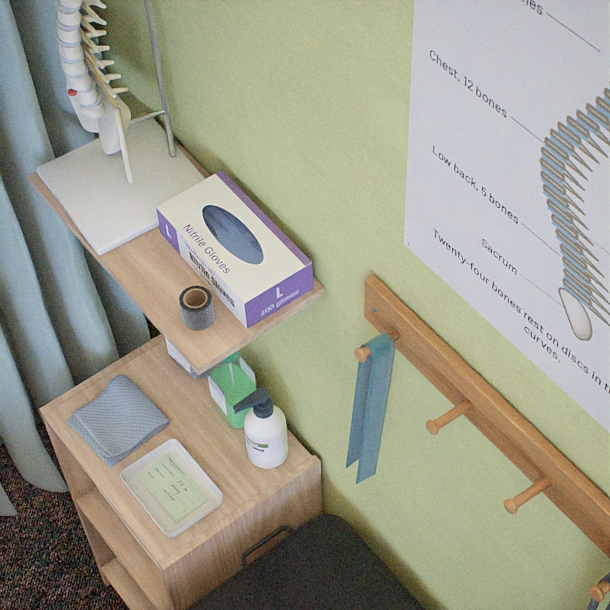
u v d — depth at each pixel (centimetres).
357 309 192.8
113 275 202.0
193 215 199.6
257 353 244.0
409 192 159.3
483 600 213.7
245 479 242.1
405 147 154.5
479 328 163.4
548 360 152.8
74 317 257.4
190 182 210.4
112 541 273.9
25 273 236.5
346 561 235.7
